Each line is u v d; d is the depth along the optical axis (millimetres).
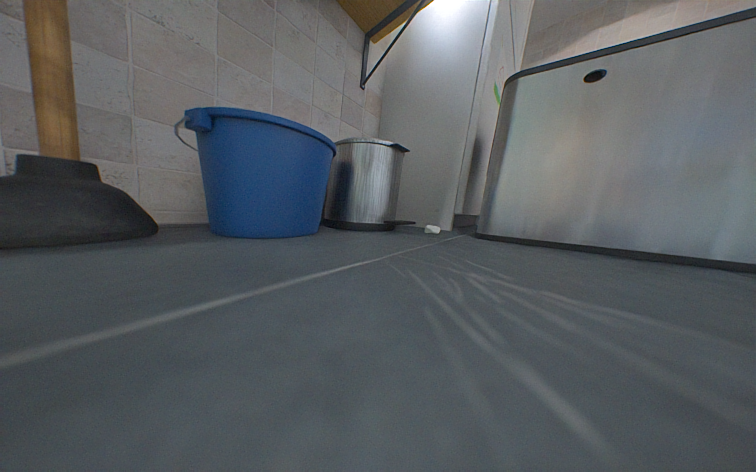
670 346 82
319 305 98
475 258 226
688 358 75
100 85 268
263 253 188
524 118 354
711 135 251
